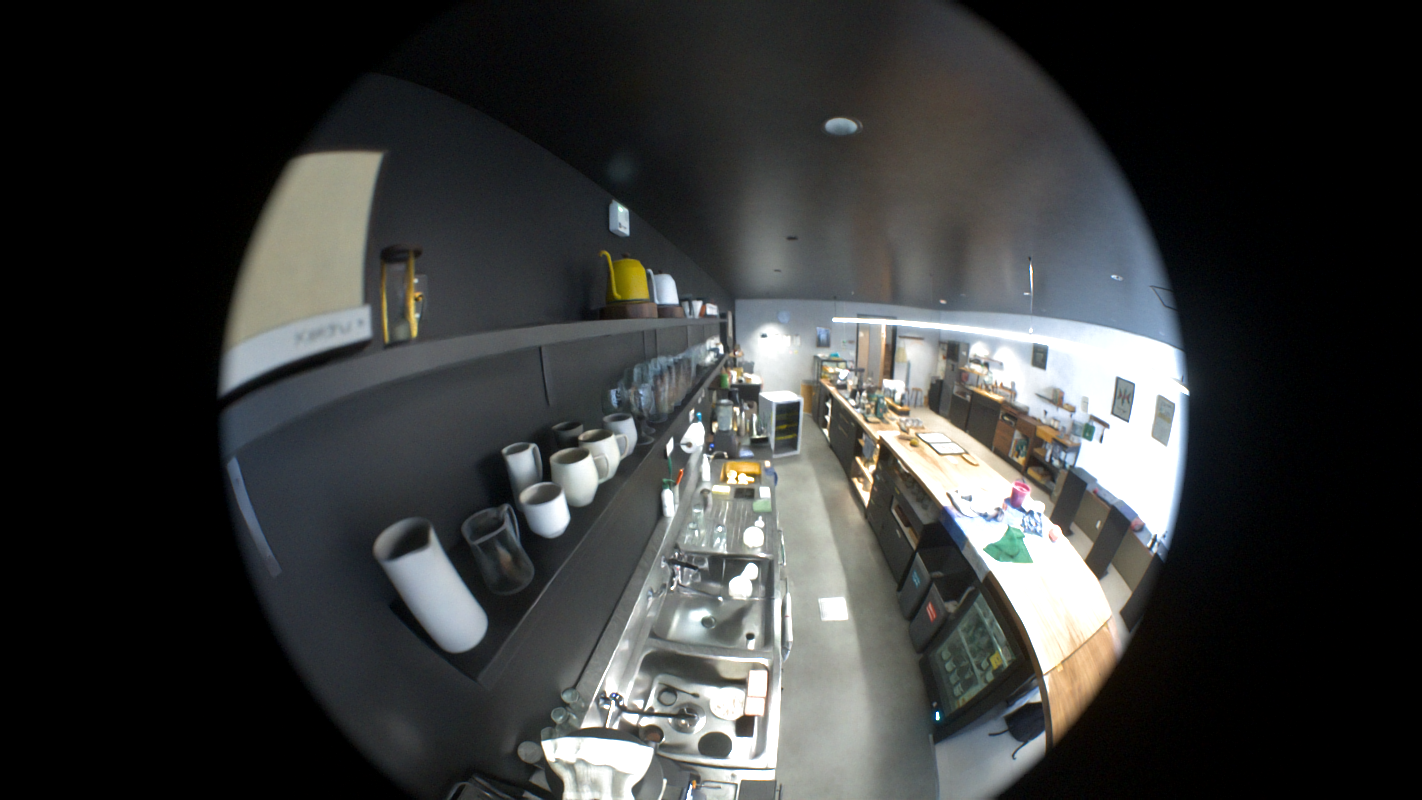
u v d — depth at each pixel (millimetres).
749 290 4510
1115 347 1068
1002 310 3145
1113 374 1160
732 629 1161
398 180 184
